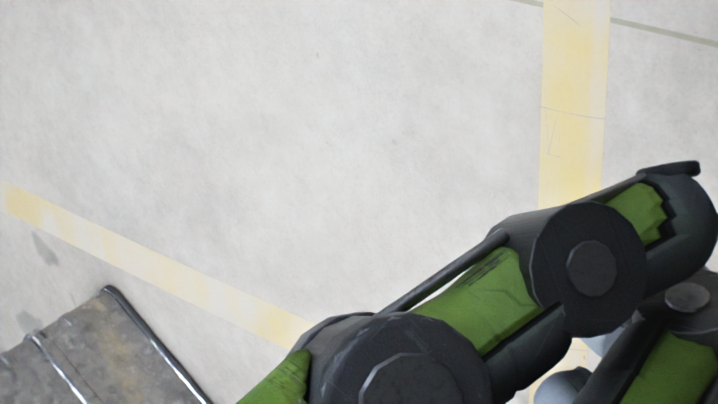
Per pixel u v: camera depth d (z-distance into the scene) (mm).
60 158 1802
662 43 1002
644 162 1075
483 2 1115
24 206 1966
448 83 1194
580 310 138
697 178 1042
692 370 149
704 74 987
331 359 126
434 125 1235
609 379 145
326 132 1354
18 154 1894
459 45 1161
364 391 125
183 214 1636
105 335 1815
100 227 1815
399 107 1257
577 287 138
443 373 128
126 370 1797
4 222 2052
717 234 150
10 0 1693
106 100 1636
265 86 1389
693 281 161
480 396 130
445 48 1175
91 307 1833
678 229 145
